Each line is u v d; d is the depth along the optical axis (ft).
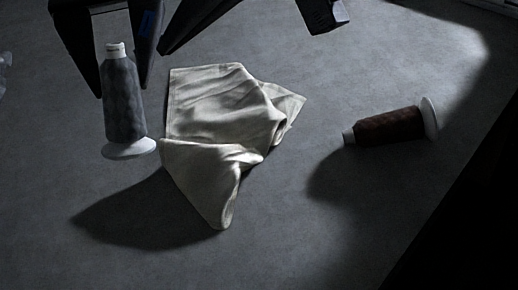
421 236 2.037
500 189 4.248
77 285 1.929
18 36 2.936
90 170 2.270
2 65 2.679
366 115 2.326
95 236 2.058
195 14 1.501
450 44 2.570
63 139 2.400
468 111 2.289
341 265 1.890
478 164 4.502
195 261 1.953
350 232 1.971
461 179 2.188
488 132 2.212
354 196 2.069
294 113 2.337
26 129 2.463
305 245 1.954
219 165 2.079
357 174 2.133
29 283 1.950
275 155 2.232
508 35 2.579
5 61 2.700
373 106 2.356
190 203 2.118
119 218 2.102
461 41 2.578
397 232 1.951
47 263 1.998
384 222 1.983
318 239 1.965
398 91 2.400
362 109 2.351
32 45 2.869
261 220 2.039
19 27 2.991
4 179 2.282
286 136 2.292
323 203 2.062
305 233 1.986
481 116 2.264
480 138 2.189
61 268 1.980
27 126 2.475
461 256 4.088
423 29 2.657
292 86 2.479
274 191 2.118
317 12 1.381
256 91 2.357
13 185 2.256
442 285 3.954
